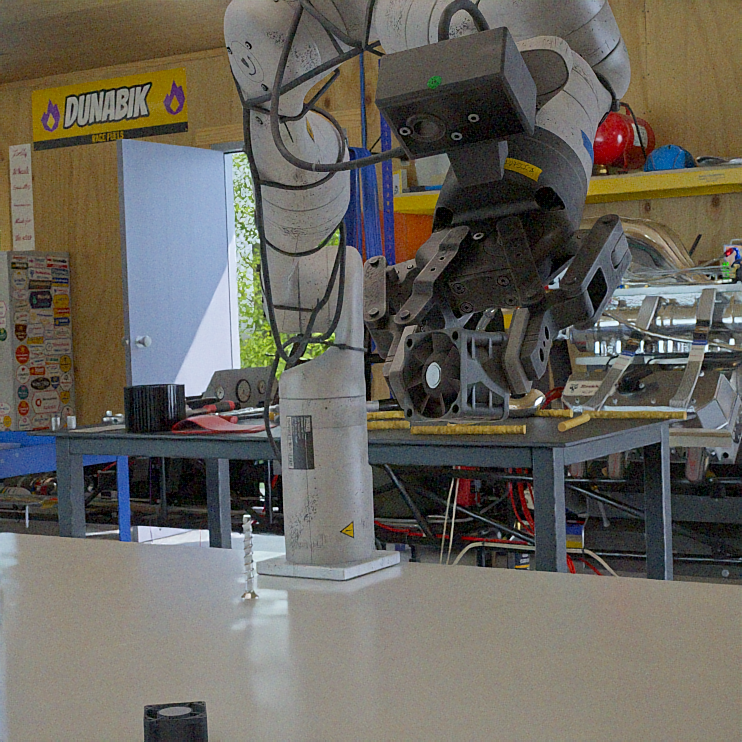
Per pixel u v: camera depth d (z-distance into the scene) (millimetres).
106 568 1584
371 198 6879
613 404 4340
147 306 7302
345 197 1328
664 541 2744
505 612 1280
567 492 4597
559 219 706
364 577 1475
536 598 1337
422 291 695
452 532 4703
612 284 680
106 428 2923
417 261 730
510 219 706
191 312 7596
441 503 4738
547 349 652
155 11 6862
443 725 936
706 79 6394
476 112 684
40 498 5915
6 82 8702
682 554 4301
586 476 4398
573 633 1188
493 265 695
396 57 697
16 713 1002
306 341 1408
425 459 2462
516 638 1177
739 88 6316
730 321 4355
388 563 1528
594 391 4410
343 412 1486
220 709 994
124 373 8345
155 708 932
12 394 8143
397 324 684
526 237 704
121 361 8353
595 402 4361
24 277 8218
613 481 4400
